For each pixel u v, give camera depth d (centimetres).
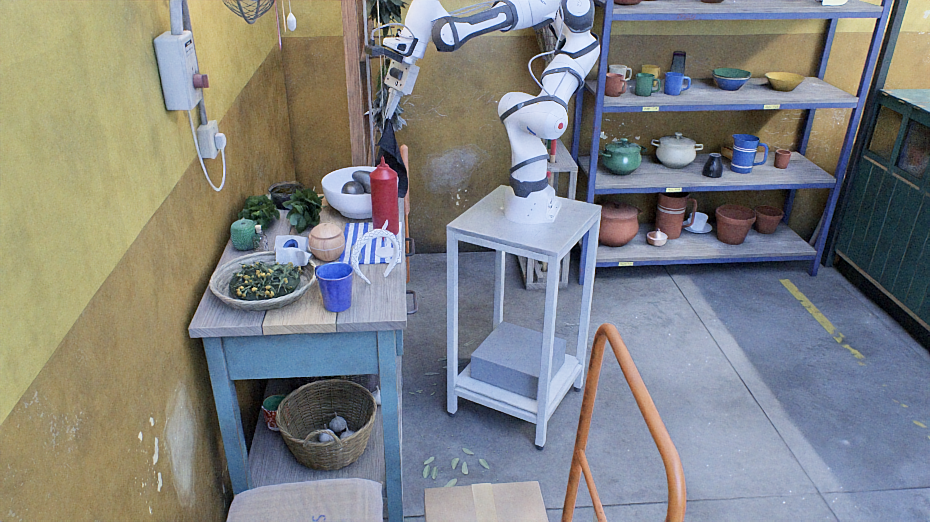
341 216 223.9
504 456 243.0
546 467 238.6
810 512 222.1
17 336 98.0
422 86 332.8
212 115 201.2
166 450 155.2
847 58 342.3
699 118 350.9
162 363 154.4
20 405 98.2
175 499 159.9
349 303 175.4
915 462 241.4
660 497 227.2
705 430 254.9
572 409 264.7
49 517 104.9
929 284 292.6
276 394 228.4
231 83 224.6
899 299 310.8
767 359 292.9
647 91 310.5
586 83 331.7
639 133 352.1
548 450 245.7
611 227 341.9
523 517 163.8
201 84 162.8
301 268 190.9
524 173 219.3
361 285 186.2
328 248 193.3
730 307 328.3
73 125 116.6
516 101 214.4
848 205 344.6
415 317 319.6
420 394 272.0
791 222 382.8
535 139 220.9
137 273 141.9
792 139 360.0
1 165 95.4
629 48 331.9
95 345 122.0
